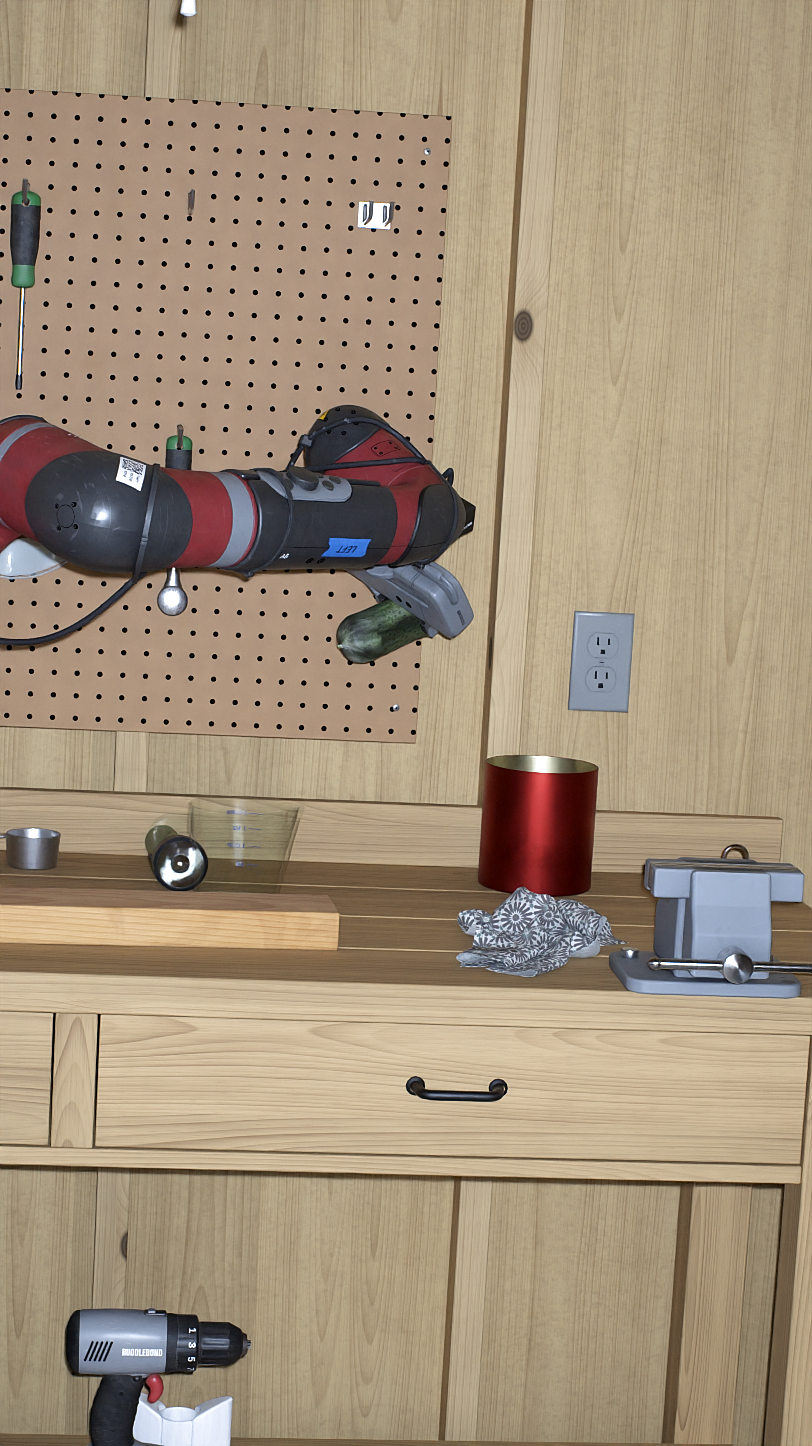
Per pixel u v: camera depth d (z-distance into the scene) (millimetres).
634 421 3352
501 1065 2788
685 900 2745
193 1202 3433
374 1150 2788
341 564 2769
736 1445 3549
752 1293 3522
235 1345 3059
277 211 3193
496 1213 3474
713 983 2742
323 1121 2778
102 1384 3061
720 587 3391
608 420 3348
